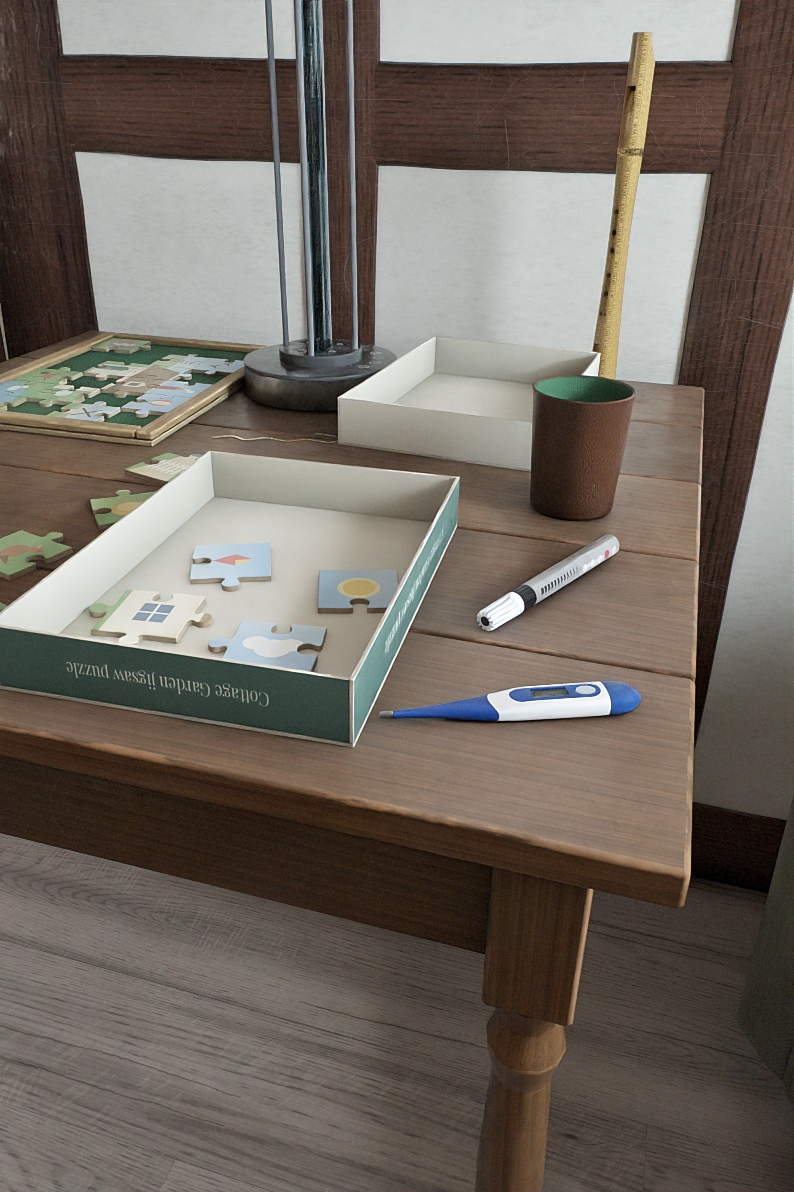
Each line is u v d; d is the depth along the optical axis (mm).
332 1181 984
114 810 539
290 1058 1106
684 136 965
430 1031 1141
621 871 386
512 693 469
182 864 543
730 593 1172
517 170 1028
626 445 850
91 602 560
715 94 942
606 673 509
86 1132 1026
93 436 832
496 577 609
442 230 1079
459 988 1197
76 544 641
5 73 1144
